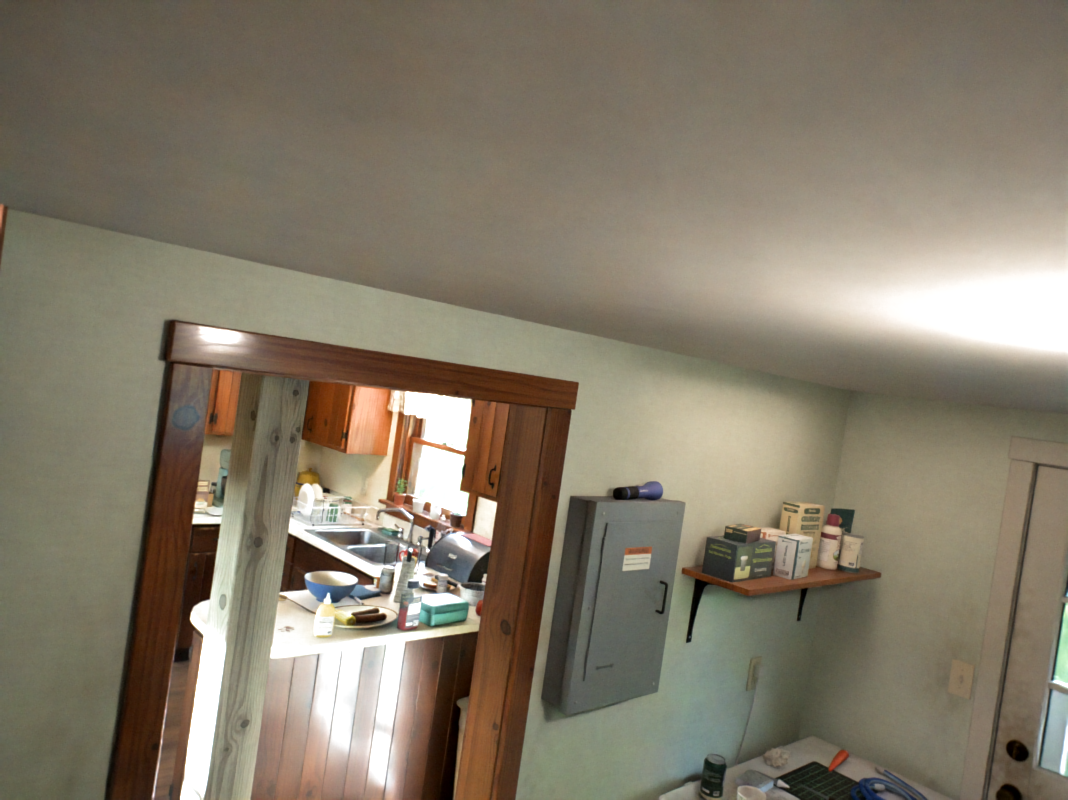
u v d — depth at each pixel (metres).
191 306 1.359
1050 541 2.511
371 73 0.401
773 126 0.394
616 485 2.162
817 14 0.281
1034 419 2.570
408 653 3.288
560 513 2.026
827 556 2.728
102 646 1.326
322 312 1.523
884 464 2.901
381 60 0.382
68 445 1.258
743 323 1.273
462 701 3.389
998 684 2.561
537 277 1.077
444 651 3.416
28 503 1.231
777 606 2.825
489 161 0.532
